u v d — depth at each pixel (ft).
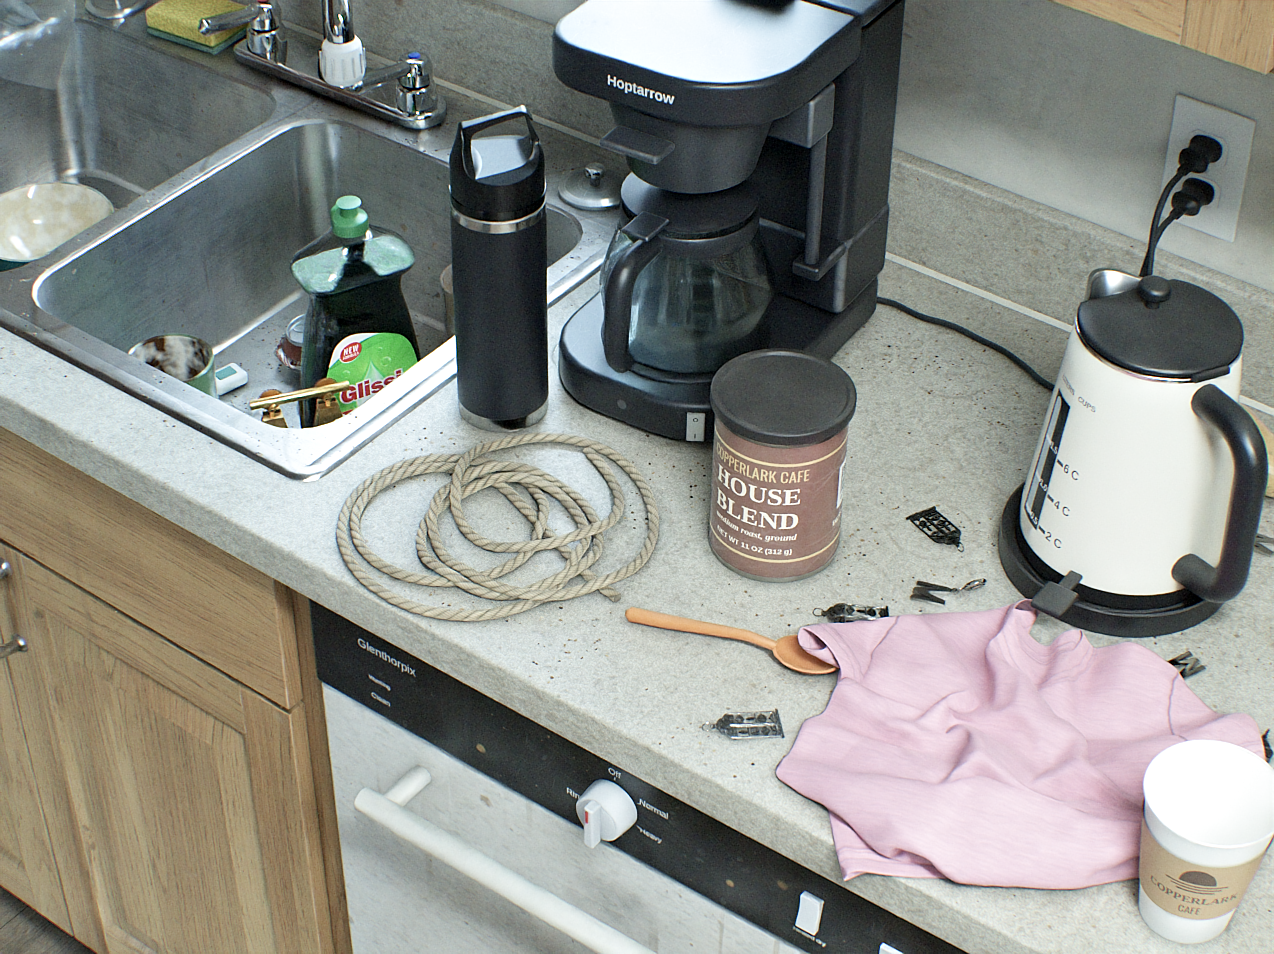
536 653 5.281
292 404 6.980
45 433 5.985
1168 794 4.626
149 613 6.293
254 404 6.206
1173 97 5.799
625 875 5.553
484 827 5.834
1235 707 5.160
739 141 5.460
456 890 6.093
